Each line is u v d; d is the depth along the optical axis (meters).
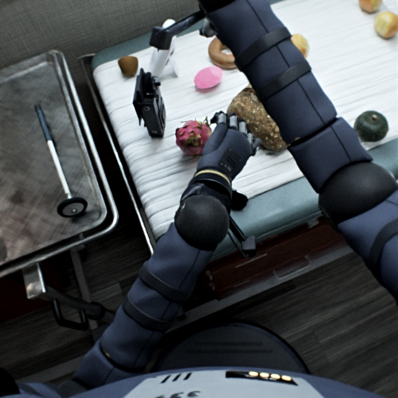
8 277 1.078
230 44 0.447
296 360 1.128
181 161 0.827
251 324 1.185
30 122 0.755
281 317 1.429
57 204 0.672
